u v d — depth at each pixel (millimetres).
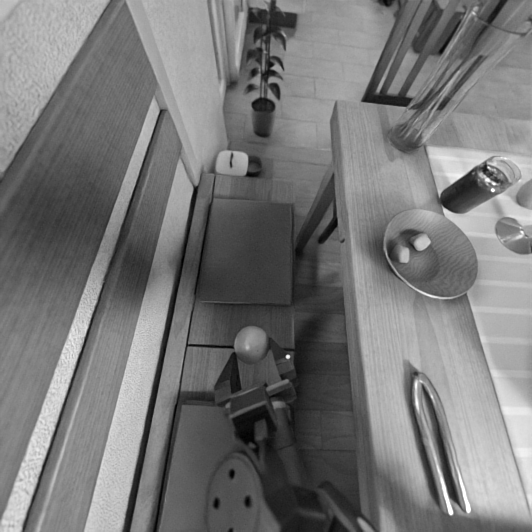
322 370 972
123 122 331
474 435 273
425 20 1855
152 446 471
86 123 264
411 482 251
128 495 458
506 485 257
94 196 284
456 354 307
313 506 166
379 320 315
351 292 343
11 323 197
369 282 335
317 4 2153
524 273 361
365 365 292
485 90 1846
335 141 480
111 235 353
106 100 293
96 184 286
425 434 259
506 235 378
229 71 1559
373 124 466
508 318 330
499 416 283
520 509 250
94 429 312
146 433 521
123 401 417
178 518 409
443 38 1862
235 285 577
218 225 636
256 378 533
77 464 284
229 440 457
